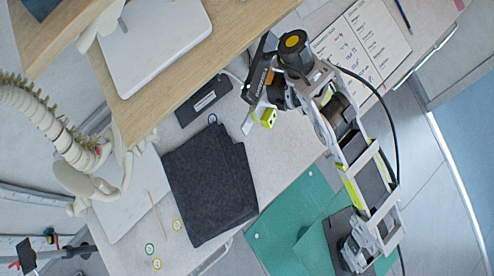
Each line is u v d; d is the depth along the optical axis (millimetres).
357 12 1138
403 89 2047
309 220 1949
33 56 308
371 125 2021
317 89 666
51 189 1232
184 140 1099
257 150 1095
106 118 1107
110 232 1051
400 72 1125
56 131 680
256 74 745
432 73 1824
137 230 1068
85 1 313
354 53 1122
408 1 1156
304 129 1103
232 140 1099
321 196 1964
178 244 1064
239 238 1951
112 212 1058
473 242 1936
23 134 848
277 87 773
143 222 1071
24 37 310
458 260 1926
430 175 1988
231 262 1936
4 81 502
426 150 2005
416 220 1958
